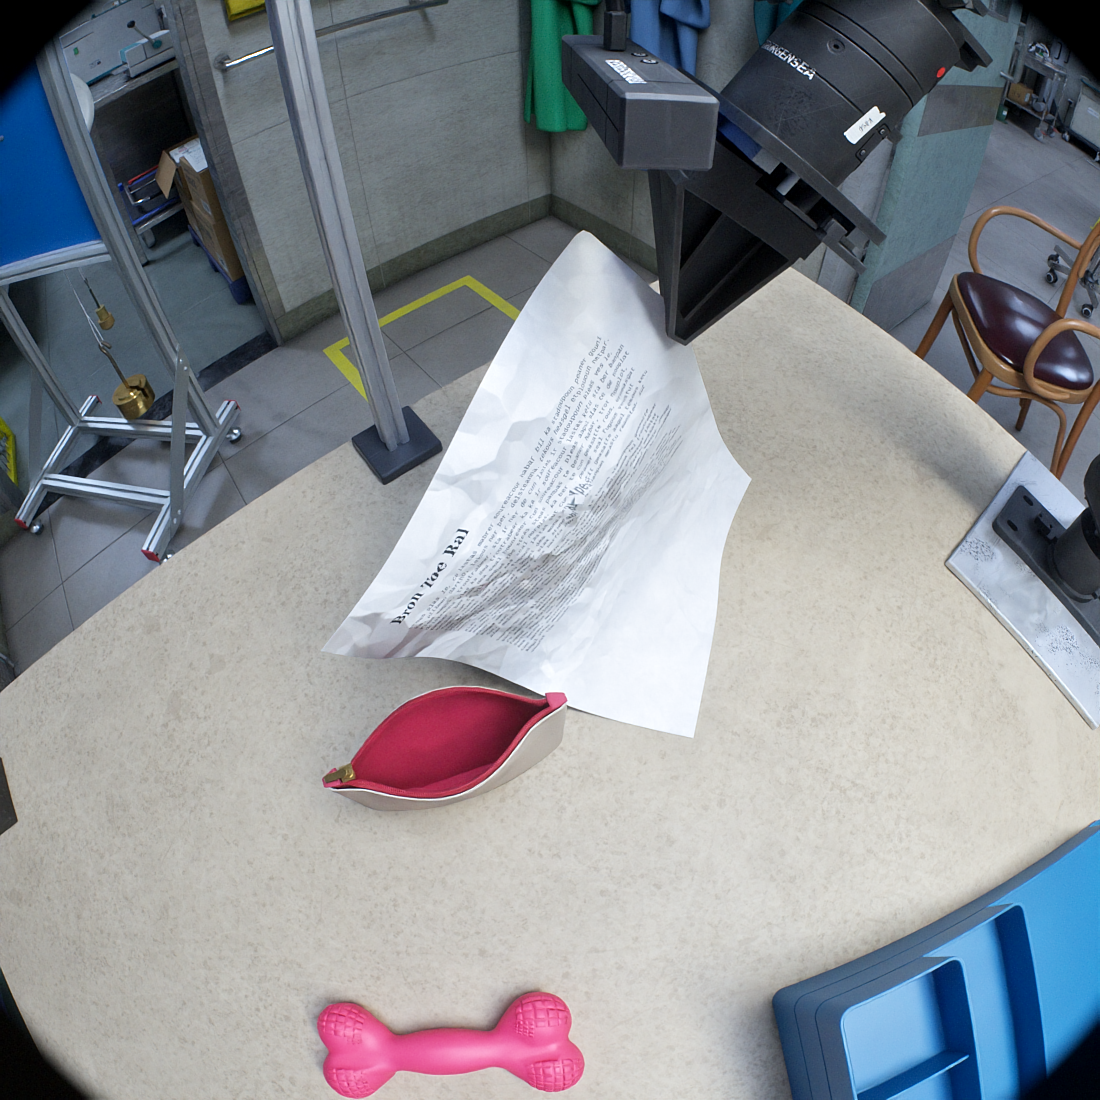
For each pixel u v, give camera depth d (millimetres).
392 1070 274
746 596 471
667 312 280
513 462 275
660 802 394
